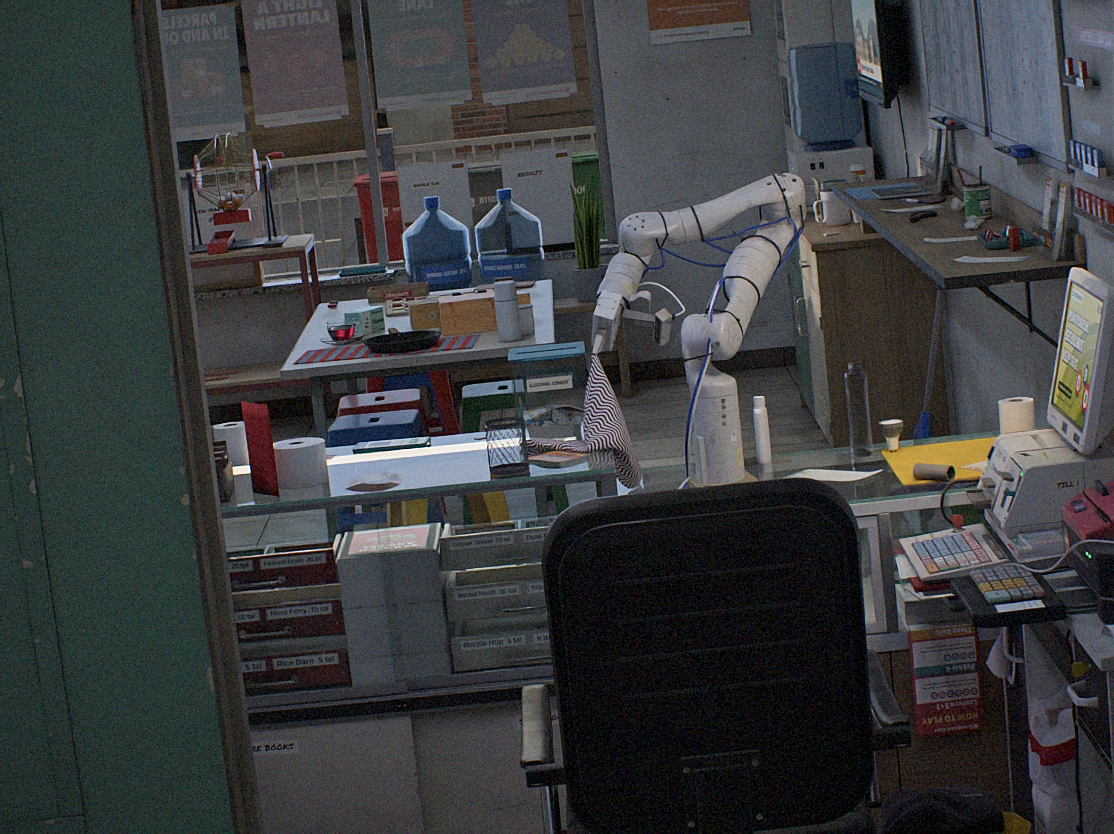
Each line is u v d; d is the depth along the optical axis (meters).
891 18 9.608
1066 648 4.575
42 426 2.387
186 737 2.441
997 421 8.604
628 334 11.882
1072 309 5.163
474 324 8.477
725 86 11.722
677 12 11.666
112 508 2.404
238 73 11.845
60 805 2.430
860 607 4.078
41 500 2.395
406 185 11.845
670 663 4.085
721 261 11.836
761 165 11.773
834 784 4.149
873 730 4.177
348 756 5.368
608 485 5.281
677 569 4.043
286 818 5.387
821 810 4.165
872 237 9.490
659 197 11.793
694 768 4.129
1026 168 7.560
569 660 4.085
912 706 5.352
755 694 4.102
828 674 4.096
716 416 5.489
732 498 4.025
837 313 9.510
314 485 5.405
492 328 8.483
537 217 11.868
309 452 5.394
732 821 4.146
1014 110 7.552
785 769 4.139
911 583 5.030
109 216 2.369
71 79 2.348
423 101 11.867
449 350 8.159
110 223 2.370
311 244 11.547
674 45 11.694
